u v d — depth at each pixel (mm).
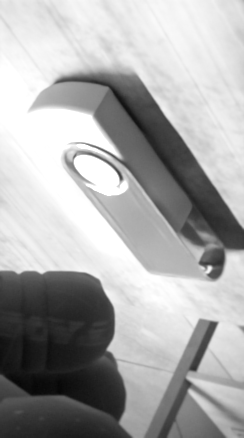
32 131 203
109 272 244
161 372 2555
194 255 198
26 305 123
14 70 187
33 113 179
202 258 206
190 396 2506
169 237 190
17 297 123
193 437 2415
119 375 140
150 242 196
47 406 71
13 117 202
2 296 123
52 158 209
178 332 2272
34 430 68
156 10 151
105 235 228
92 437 68
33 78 186
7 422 69
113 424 72
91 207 219
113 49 165
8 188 233
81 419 70
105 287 254
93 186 189
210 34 150
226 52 152
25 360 123
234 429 2046
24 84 189
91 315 124
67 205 224
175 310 244
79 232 233
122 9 155
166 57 160
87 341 123
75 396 134
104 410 134
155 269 206
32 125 201
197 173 185
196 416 2450
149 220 189
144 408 2884
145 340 2420
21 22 172
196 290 228
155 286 238
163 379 2592
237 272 211
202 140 175
